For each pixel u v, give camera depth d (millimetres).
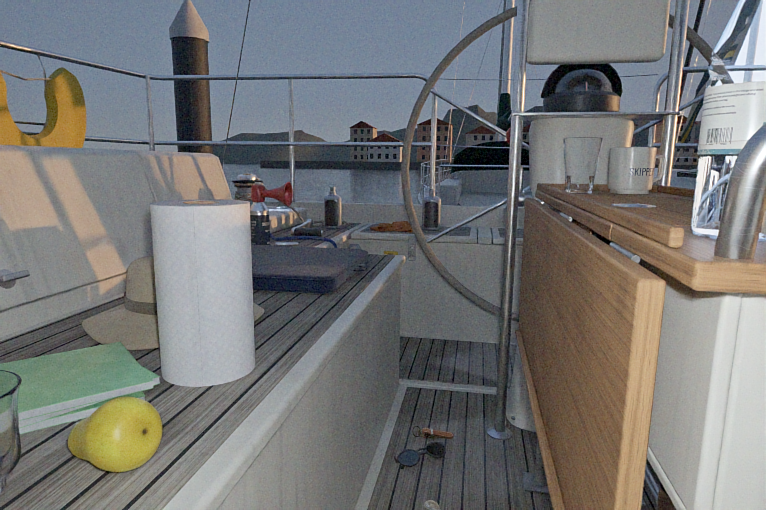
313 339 839
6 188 921
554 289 675
